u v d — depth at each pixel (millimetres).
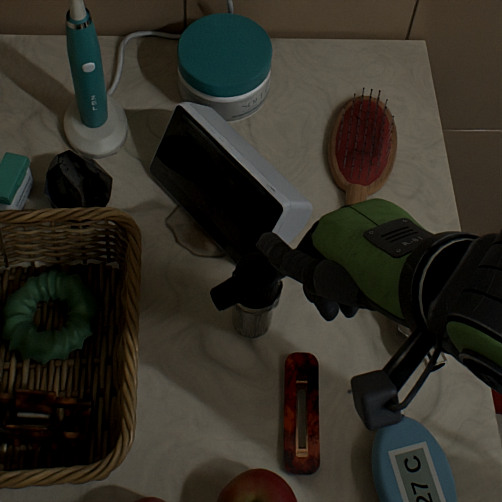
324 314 601
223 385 735
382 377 421
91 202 804
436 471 686
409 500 670
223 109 883
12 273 778
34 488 673
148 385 730
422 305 467
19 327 721
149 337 756
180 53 875
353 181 861
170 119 824
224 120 852
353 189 853
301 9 963
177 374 738
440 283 494
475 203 1321
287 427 714
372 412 406
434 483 679
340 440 715
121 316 738
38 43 953
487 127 1164
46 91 913
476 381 757
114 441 684
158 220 829
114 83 919
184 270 799
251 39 895
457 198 1307
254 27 906
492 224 1376
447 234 486
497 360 394
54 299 766
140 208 835
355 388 418
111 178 851
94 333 749
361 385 416
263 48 889
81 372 727
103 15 953
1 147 865
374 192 863
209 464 695
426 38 1014
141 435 704
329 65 969
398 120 929
